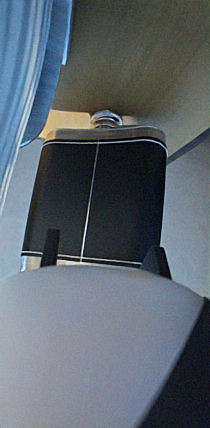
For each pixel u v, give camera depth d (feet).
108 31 0.235
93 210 0.355
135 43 0.240
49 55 0.257
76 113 0.384
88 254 0.356
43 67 0.258
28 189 1.146
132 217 0.329
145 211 0.324
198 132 0.359
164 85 0.283
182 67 0.255
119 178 0.341
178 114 0.330
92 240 0.354
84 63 0.274
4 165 0.170
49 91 0.263
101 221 0.350
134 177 0.330
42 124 0.267
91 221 0.355
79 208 0.361
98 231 0.351
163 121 0.356
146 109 0.337
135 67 0.267
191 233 1.405
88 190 0.358
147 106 0.330
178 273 1.406
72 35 0.244
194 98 0.293
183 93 0.289
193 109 0.312
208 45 0.232
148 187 0.323
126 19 0.223
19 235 1.161
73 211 0.363
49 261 0.211
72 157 0.364
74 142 0.363
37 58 0.177
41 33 0.176
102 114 0.358
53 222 0.369
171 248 1.377
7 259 1.159
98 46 0.250
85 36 0.243
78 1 0.218
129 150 0.334
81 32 0.240
